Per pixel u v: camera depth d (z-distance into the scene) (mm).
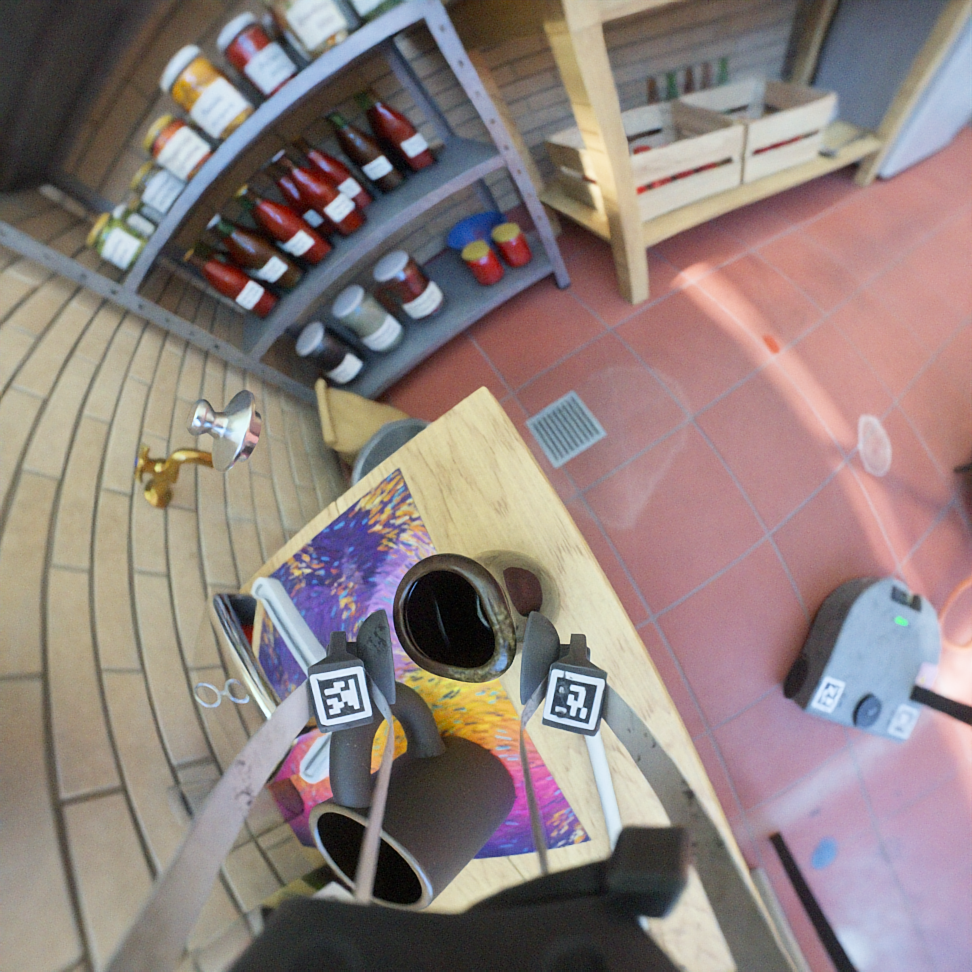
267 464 674
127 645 235
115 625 231
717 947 76
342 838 125
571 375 876
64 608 173
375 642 119
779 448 630
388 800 124
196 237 525
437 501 250
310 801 246
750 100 423
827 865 270
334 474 899
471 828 129
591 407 839
